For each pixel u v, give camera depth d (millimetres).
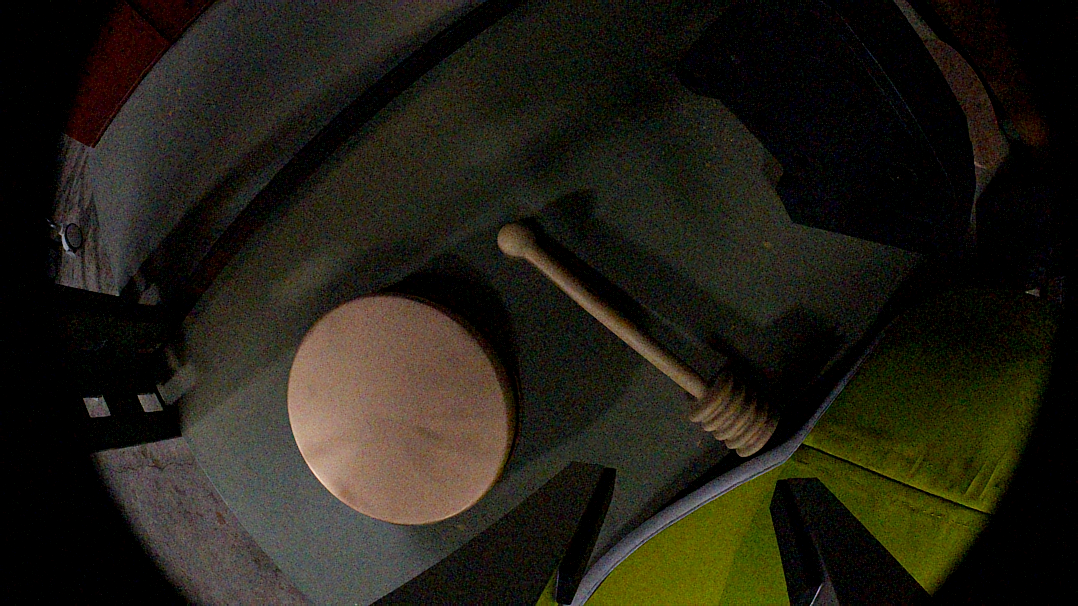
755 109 126
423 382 131
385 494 124
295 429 126
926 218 102
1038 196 119
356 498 123
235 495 140
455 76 171
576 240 161
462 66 172
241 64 173
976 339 96
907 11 190
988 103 157
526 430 150
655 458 149
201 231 159
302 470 144
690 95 172
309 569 136
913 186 98
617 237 162
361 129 167
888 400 106
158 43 165
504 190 163
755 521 116
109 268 952
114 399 112
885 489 84
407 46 173
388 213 161
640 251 161
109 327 108
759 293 159
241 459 143
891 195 108
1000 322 94
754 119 130
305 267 157
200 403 146
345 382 130
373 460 126
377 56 173
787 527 55
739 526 120
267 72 172
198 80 171
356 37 174
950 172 85
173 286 154
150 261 155
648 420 151
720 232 163
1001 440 65
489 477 126
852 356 156
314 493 143
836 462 104
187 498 847
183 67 173
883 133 93
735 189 166
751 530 115
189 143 165
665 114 170
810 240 163
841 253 162
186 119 168
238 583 806
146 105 170
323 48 173
